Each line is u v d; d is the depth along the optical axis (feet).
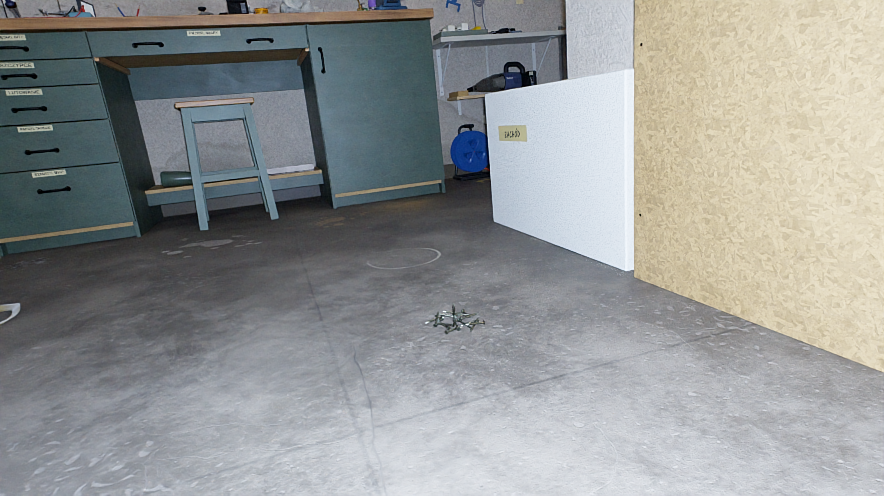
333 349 3.197
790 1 2.506
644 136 3.570
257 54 8.378
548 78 11.435
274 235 6.873
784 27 2.551
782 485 1.793
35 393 3.037
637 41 3.486
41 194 7.186
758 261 2.898
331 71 8.041
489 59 10.913
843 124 2.374
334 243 6.061
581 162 4.387
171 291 4.784
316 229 6.996
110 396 2.900
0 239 7.204
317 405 2.576
